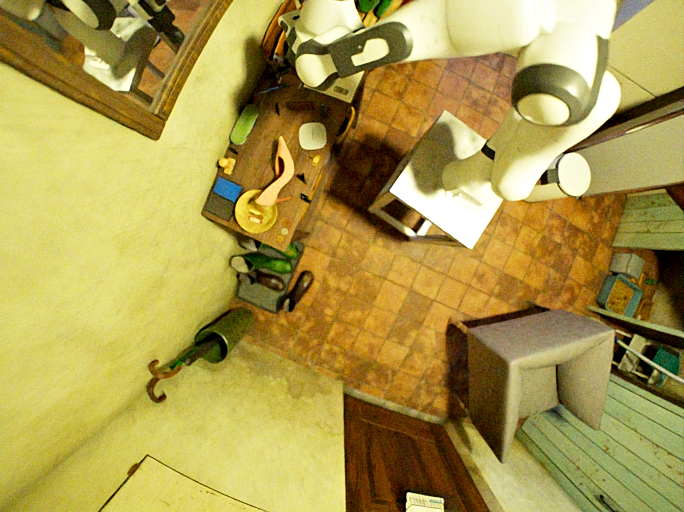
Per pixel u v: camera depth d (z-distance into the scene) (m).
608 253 1.694
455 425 1.728
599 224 1.678
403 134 1.651
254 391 1.307
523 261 1.708
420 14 0.289
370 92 1.630
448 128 0.883
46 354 0.403
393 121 1.645
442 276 1.724
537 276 1.716
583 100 0.243
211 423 0.971
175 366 1.057
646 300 1.655
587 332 1.059
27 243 0.316
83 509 0.449
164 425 0.835
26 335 0.349
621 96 1.269
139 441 0.705
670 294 1.595
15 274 0.307
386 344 1.765
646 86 1.130
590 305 1.730
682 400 1.309
